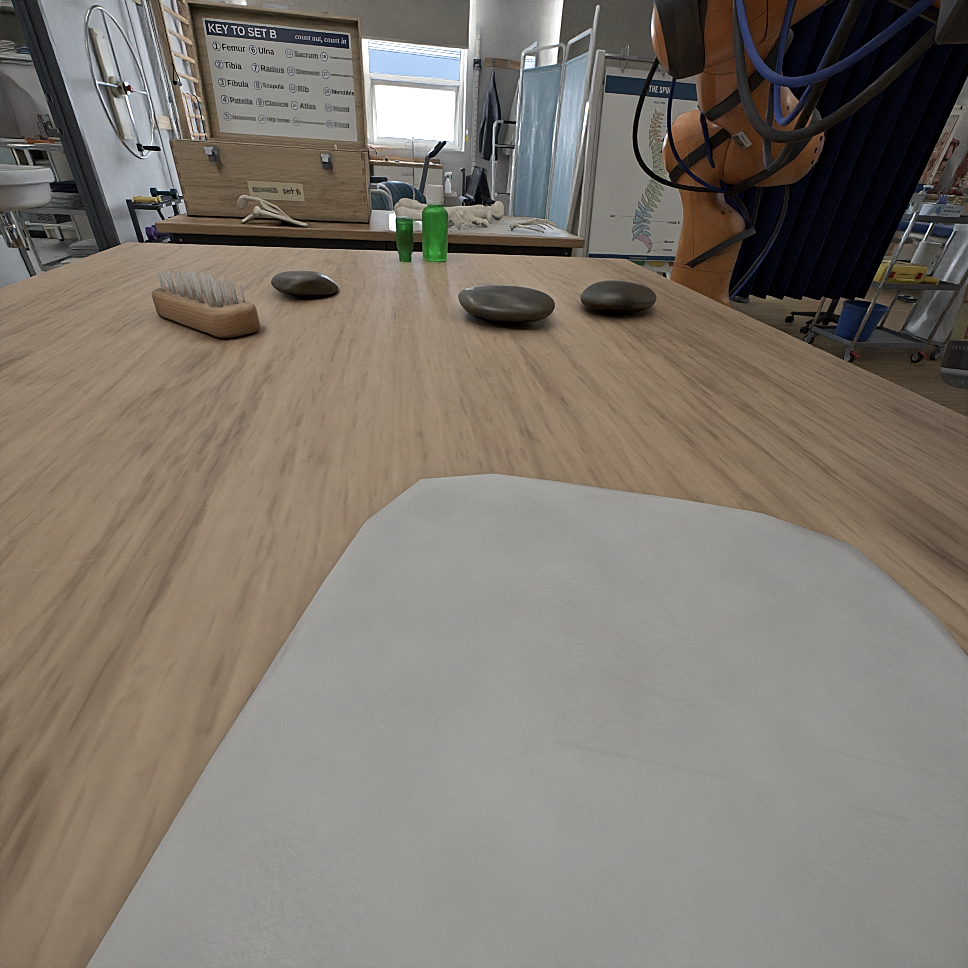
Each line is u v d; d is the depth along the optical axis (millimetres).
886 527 204
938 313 3345
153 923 86
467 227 1752
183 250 611
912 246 6897
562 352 367
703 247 888
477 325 413
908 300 5024
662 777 112
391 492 205
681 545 181
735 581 166
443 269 603
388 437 244
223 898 90
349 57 1796
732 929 90
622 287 458
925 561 187
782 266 2715
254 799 103
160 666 132
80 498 190
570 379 323
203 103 1756
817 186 2472
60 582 155
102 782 108
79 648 135
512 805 105
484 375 320
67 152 3085
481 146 5765
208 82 1759
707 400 306
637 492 216
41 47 2812
